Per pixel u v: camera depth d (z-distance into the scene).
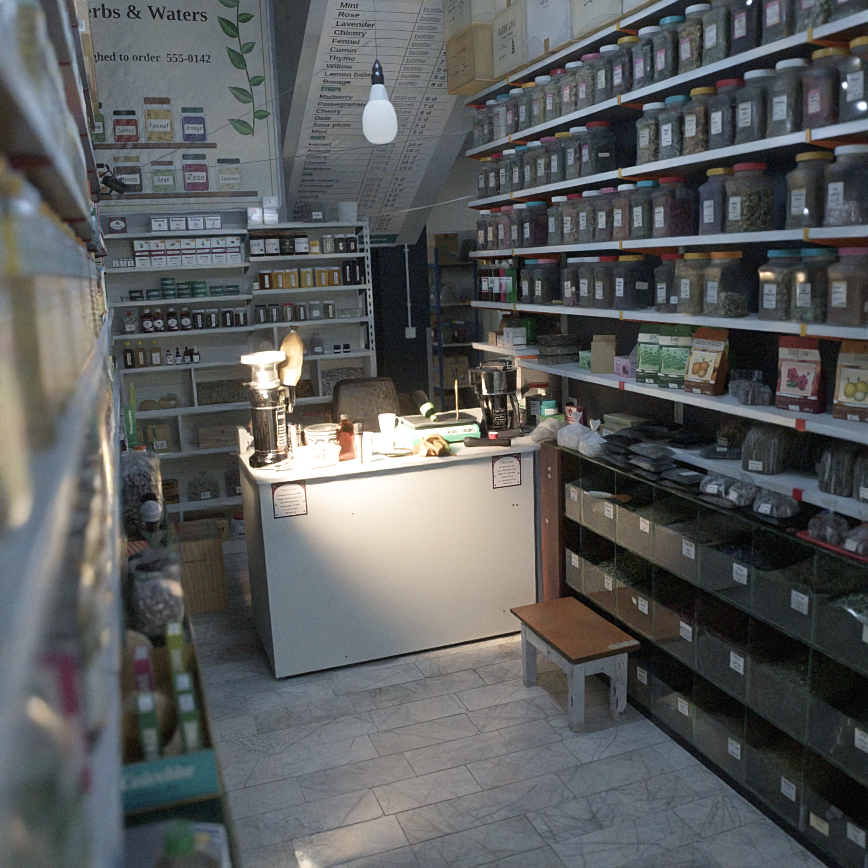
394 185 6.259
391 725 3.469
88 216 1.912
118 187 4.413
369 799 2.981
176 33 5.287
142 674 1.570
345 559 3.884
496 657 4.035
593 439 3.661
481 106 4.701
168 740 1.488
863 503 2.504
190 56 5.337
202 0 5.305
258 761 3.243
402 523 3.950
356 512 3.864
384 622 4.003
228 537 5.696
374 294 7.181
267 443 3.838
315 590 3.859
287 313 5.569
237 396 5.694
